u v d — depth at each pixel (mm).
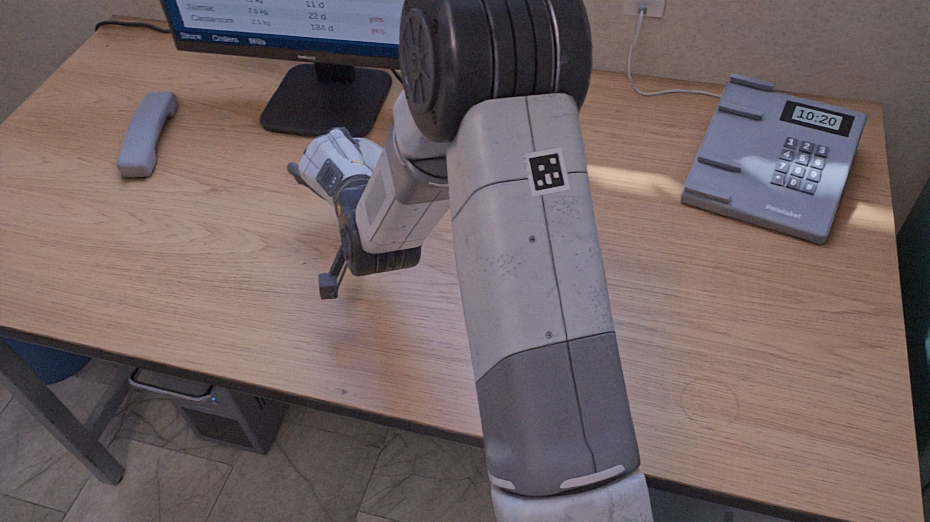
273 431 1650
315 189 933
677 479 781
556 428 433
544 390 433
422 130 479
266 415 1603
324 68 1228
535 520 429
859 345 871
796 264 952
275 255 1018
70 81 1312
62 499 1614
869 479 768
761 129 1037
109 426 1721
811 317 900
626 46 1195
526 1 437
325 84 1240
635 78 1217
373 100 1204
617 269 966
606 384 446
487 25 424
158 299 982
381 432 1668
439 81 435
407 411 852
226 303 970
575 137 452
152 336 944
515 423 435
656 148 1107
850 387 837
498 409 454
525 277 434
